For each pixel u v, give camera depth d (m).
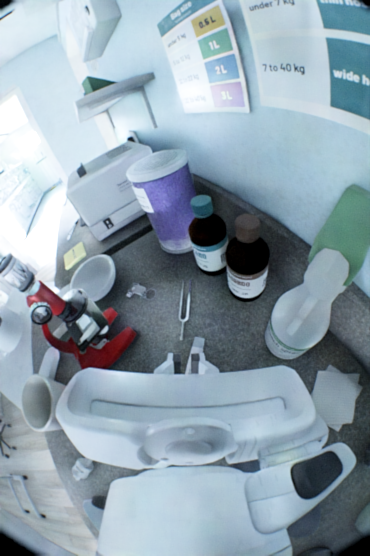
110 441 0.077
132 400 0.115
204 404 0.114
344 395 0.167
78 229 0.631
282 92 0.119
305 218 0.212
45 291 0.185
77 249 0.534
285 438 0.081
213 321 0.301
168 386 0.133
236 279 0.261
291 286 0.289
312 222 0.204
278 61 0.091
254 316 0.288
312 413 0.089
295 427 0.082
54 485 0.574
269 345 0.239
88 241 0.558
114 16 0.127
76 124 1.409
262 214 0.278
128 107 0.507
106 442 0.078
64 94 1.105
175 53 0.172
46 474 0.634
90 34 0.167
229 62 0.132
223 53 0.125
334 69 0.058
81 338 0.241
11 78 0.603
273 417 0.095
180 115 0.308
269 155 0.203
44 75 0.820
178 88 0.241
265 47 0.086
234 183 0.312
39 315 0.169
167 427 0.085
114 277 0.378
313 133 0.129
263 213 0.279
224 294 0.326
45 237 2.784
